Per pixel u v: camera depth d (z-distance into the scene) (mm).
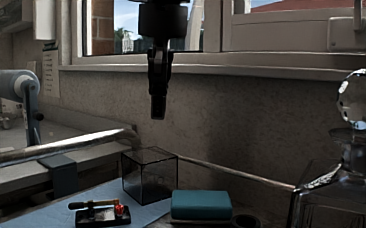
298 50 490
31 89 645
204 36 616
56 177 566
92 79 859
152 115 436
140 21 392
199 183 629
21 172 541
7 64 1338
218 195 445
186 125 632
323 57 459
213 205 412
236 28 566
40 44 1095
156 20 376
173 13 376
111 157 691
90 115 862
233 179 568
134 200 487
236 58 572
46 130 906
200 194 448
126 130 600
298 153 472
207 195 445
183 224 415
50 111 1057
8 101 1075
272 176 510
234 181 567
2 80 693
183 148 647
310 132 454
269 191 518
